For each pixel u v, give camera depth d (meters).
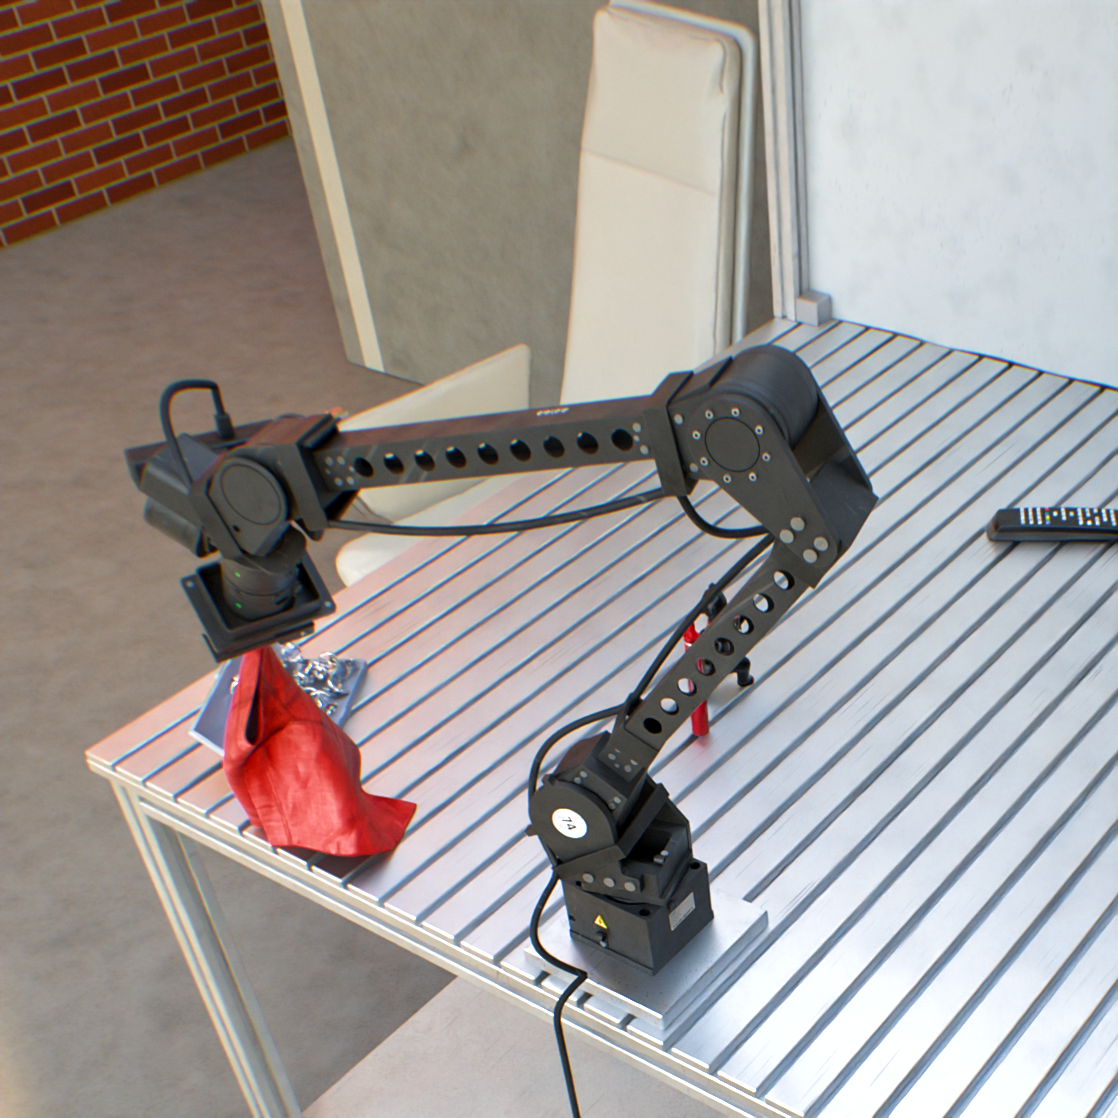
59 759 3.158
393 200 3.962
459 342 4.133
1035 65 2.025
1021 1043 1.357
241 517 1.202
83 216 5.264
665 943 1.394
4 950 2.769
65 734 3.217
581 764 1.285
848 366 2.303
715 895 1.472
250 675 1.416
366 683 1.760
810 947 1.446
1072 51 1.986
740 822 1.574
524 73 3.510
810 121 2.245
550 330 3.929
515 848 1.554
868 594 1.865
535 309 3.915
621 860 1.356
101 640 3.460
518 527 1.123
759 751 1.656
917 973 1.419
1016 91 2.059
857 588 1.875
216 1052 2.586
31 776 3.121
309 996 2.672
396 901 1.503
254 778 1.482
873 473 2.086
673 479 1.065
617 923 1.382
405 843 1.563
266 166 5.585
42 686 3.340
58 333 4.615
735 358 1.058
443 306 4.087
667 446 1.053
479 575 1.915
